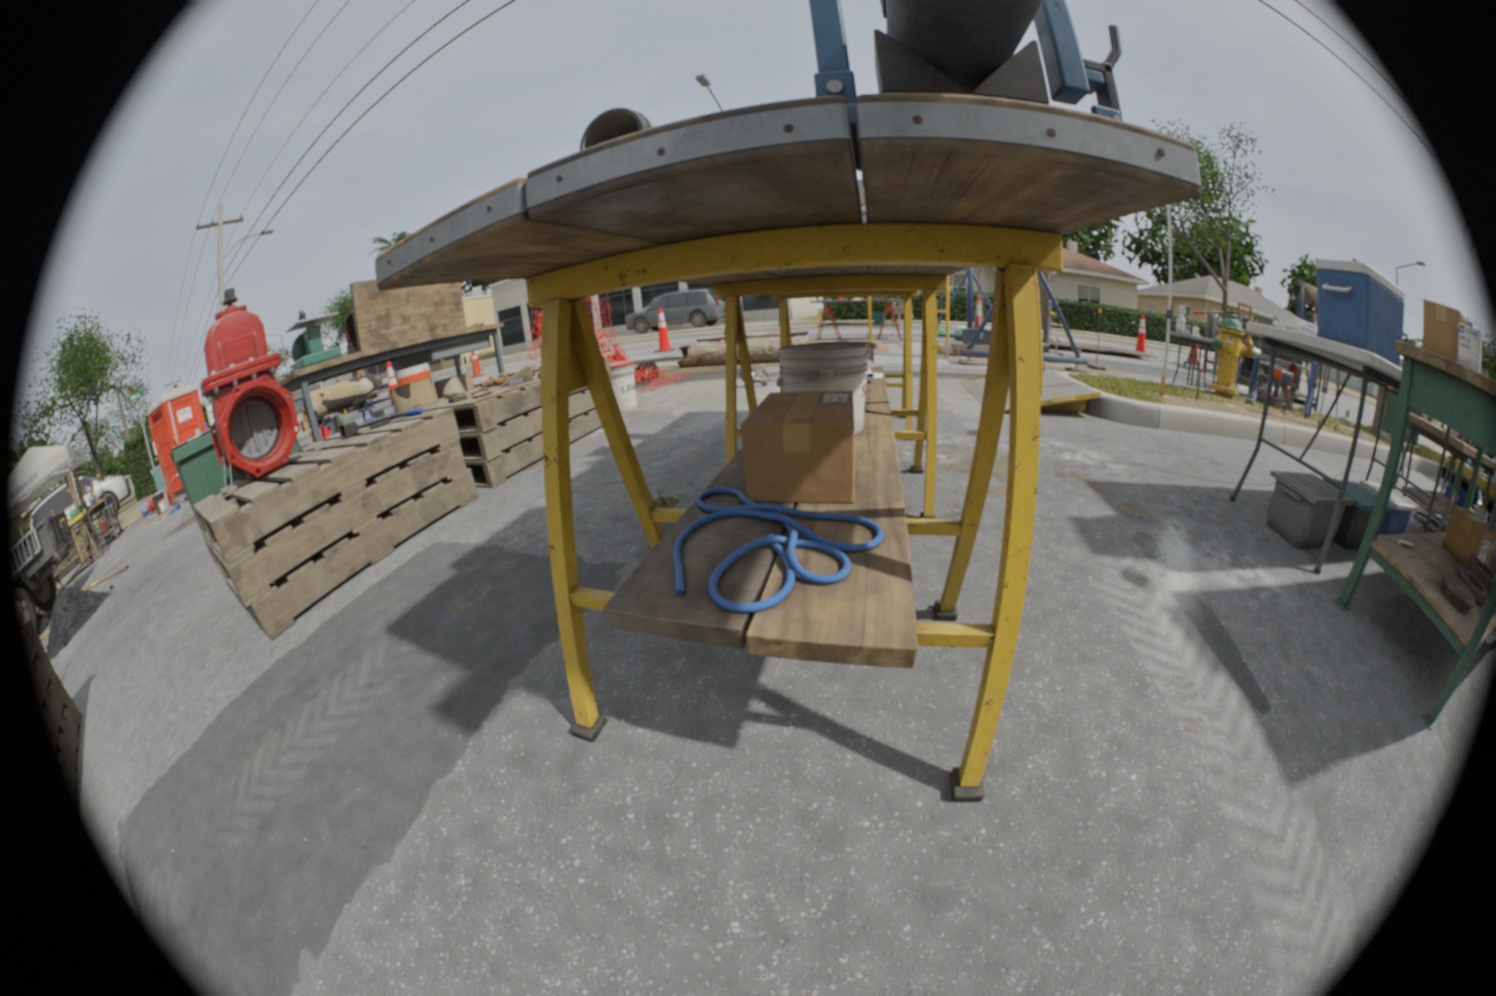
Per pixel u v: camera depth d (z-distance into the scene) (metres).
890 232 0.455
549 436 0.610
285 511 0.893
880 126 0.212
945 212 0.383
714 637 0.516
